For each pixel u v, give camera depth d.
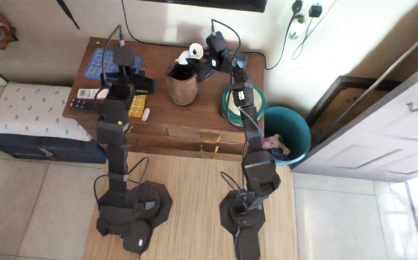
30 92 1.466
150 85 0.650
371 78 1.331
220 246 1.033
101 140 0.580
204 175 1.154
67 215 1.618
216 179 1.148
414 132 1.077
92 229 1.038
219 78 1.146
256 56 1.209
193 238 1.041
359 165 1.556
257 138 0.730
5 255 1.509
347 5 0.953
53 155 1.592
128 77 0.601
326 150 1.347
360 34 1.073
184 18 1.078
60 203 1.646
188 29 1.133
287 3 0.959
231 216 1.016
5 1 1.080
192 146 1.310
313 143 1.700
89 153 1.534
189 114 1.062
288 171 1.180
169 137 1.221
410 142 1.162
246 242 0.995
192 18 1.074
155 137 1.238
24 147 1.504
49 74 1.574
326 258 1.583
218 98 1.101
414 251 1.623
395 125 1.035
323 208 1.710
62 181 1.705
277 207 1.109
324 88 1.452
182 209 1.087
